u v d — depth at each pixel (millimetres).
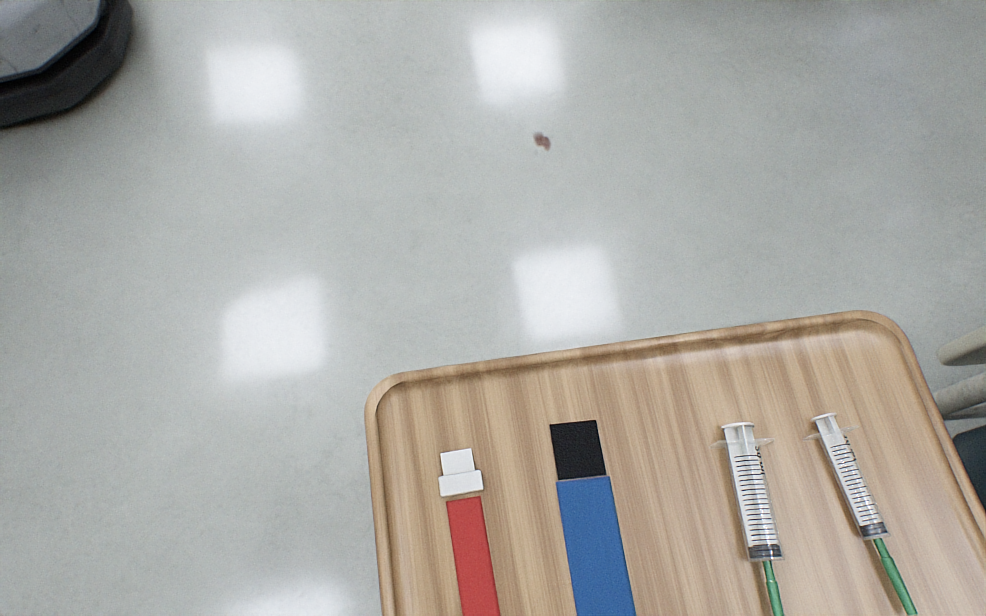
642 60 1621
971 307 1428
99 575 1221
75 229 1440
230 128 1532
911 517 497
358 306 1399
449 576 475
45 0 1339
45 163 1489
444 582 474
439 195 1491
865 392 527
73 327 1370
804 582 480
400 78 1590
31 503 1259
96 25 1442
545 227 1470
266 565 1229
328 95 1569
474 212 1479
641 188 1507
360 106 1561
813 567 484
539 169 1518
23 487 1268
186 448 1295
